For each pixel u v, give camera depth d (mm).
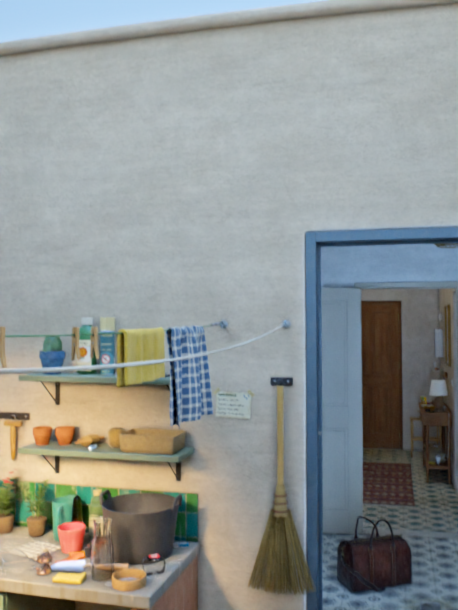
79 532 2463
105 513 2389
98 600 2105
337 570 4367
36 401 2816
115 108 2795
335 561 4736
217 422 2614
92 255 2785
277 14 2607
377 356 9261
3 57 2948
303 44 2607
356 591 4153
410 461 8286
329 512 5381
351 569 4150
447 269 5346
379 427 9204
